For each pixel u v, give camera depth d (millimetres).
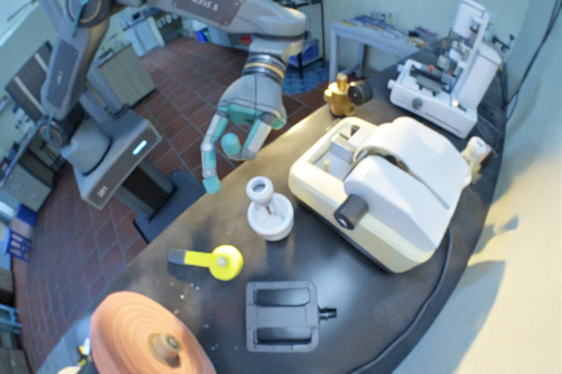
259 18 214
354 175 196
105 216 1369
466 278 221
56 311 978
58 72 188
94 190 425
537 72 186
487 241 225
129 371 89
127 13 2497
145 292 287
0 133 809
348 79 1765
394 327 228
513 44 474
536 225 119
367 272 270
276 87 243
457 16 195
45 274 1162
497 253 179
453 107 314
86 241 1282
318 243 299
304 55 1661
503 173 282
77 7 100
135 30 2674
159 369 117
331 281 271
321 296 264
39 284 1111
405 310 236
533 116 199
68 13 102
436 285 241
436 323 210
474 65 236
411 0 842
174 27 3584
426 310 229
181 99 1952
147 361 114
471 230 267
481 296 159
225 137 232
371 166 192
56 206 1570
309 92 1705
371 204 197
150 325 159
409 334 218
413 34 926
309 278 277
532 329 56
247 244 310
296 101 1659
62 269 1176
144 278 299
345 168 291
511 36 305
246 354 235
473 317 147
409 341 213
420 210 163
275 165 371
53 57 156
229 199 350
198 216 342
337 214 192
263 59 233
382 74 485
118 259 1178
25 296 1032
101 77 420
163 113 1884
